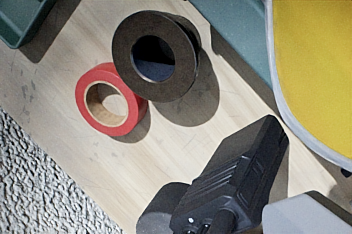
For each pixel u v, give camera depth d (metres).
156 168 0.418
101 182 0.449
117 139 0.409
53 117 0.411
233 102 0.355
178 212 0.288
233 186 0.270
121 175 0.436
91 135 0.413
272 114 0.353
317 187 0.385
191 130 0.382
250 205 0.275
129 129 0.375
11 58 0.381
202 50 0.334
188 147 0.394
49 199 0.475
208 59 0.337
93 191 0.460
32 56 0.374
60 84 0.386
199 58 0.311
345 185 0.376
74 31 0.349
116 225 0.534
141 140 0.402
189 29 0.298
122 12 0.329
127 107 0.361
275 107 0.348
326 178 0.377
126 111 0.364
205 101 0.361
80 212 0.500
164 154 0.406
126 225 0.479
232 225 0.261
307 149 0.364
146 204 0.452
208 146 0.388
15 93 0.405
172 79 0.306
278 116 0.352
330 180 0.377
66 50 0.362
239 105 0.355
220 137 0.379
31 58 0.376
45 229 0.458
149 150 0.407
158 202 0.399
